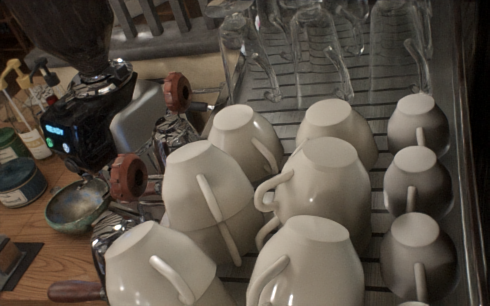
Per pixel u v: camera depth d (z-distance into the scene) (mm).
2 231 1544
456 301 432
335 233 394
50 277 1353
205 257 450
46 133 1085
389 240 435
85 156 1061
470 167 423
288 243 387
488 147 838
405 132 546
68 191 1501
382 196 535
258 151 587
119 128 1092
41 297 1309
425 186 478
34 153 1722
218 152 511
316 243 379
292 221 404
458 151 540
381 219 513
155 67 1505
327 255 377
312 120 554
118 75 1044
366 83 692
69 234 1410
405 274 426
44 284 1340
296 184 456
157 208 1225
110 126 1088
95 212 1375
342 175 446
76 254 1392
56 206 1478
